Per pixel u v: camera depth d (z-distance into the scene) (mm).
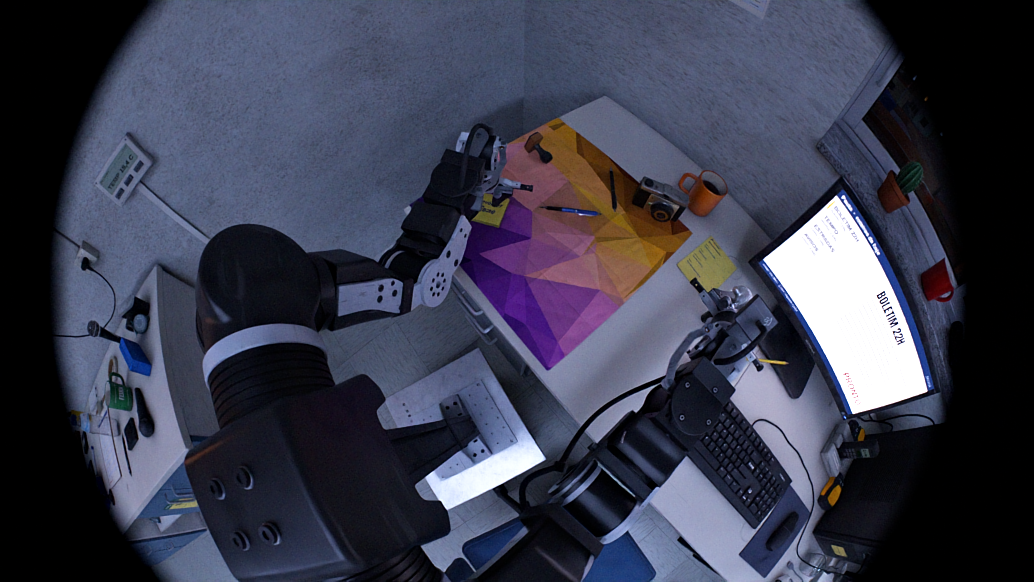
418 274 368
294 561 83
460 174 388
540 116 1251
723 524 433
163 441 366
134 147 303
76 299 271
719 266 647
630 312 615
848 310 357
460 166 405
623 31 653
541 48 943
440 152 1211
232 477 96
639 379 566
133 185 354
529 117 1319
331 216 1065
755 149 582
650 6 527
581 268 651
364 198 1121
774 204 622
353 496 124
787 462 463
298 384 157
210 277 146
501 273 651
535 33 904
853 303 342
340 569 86
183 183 516
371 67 723
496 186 551
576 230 684
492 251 669
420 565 137
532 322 613
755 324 291
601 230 683
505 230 687
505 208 698
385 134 961
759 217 691
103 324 410
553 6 749
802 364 535
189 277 708
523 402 1269
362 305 285
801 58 318
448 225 385
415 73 839
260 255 186
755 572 358
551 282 642
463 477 754
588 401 556
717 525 435
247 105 537
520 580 158
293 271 205
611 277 642
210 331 143
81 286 285
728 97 554
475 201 444
